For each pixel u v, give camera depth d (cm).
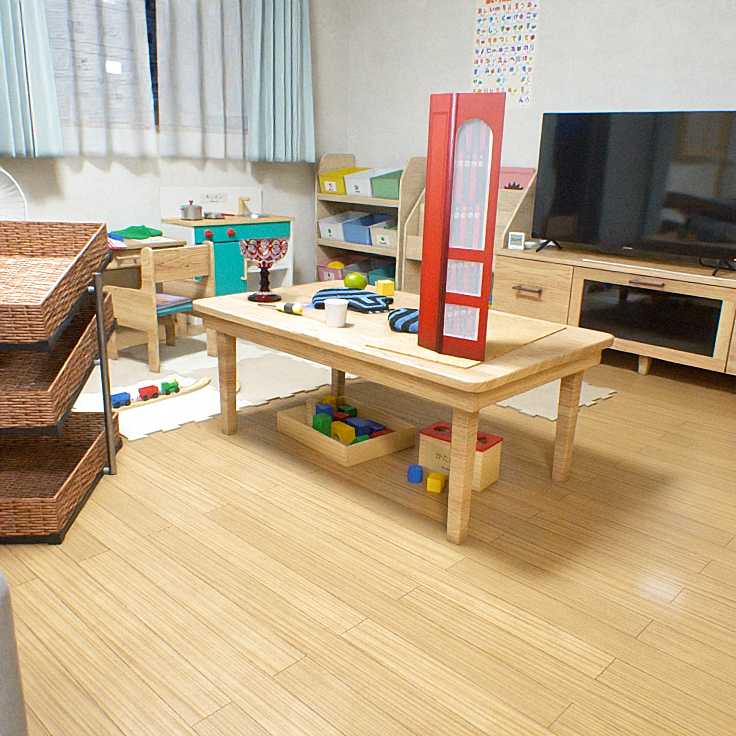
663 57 294.2
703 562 154.7
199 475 187.7
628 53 303.5
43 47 280.5
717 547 160.9
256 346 307.8
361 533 161.9
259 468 193.0
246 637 126.4
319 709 110.7
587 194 299.1
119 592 137.9
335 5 395.8
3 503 150.3
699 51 284.5
